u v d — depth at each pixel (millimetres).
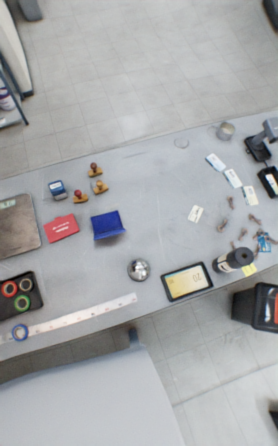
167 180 982
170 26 2785
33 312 796
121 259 865
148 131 2197
